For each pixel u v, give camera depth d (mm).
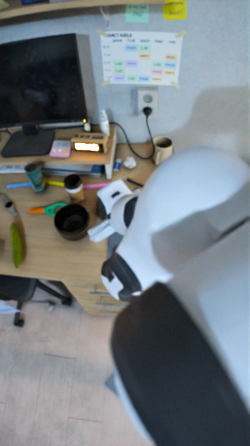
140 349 92
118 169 1024
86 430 1083
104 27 705
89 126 962
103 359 1290
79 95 797
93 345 1333
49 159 943
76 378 1235
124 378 92
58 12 663
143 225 201
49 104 825
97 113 1008
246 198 154
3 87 766
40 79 749
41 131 1023
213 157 169
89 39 742
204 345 81
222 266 105
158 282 122
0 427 1078
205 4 612
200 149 176
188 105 937
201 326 89
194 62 783
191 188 161
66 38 642
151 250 210
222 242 126
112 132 1009
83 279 792
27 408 1142
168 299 103
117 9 652
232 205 152
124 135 1099
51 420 1110
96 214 923
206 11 629
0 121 878
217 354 80
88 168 1003
